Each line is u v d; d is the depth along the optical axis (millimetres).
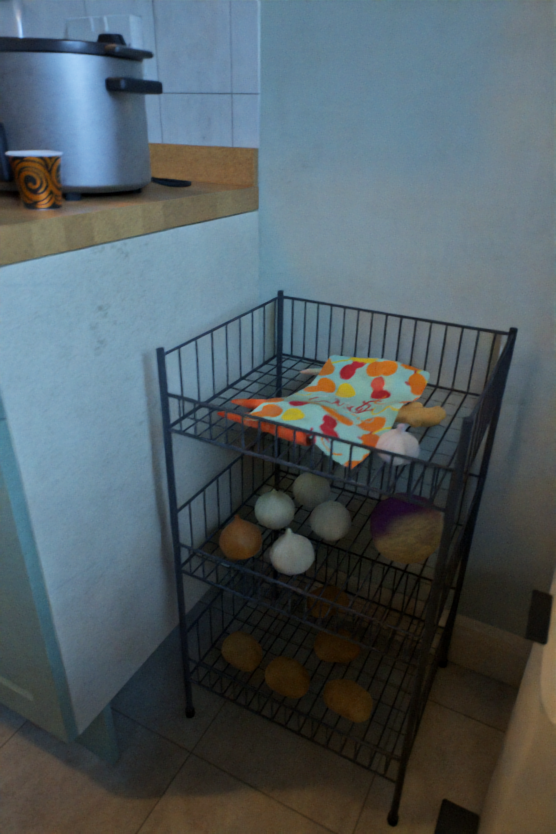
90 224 676
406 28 800
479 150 819
